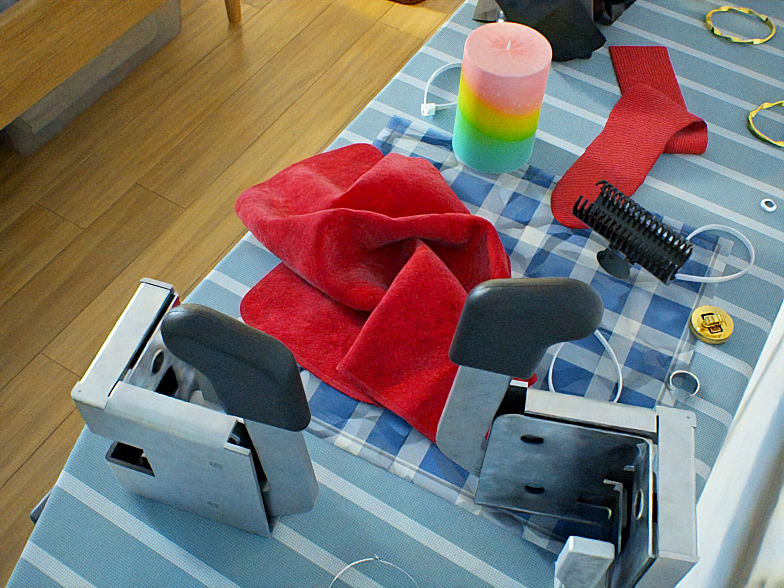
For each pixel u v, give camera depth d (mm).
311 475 455
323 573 519
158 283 491
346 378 596
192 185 1893
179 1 2277
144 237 1804
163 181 1898
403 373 585
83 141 1965
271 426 412
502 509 545
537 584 518
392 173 674
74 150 1948
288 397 377
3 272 1742
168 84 2085
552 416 449
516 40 661
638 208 624
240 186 1895
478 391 447
